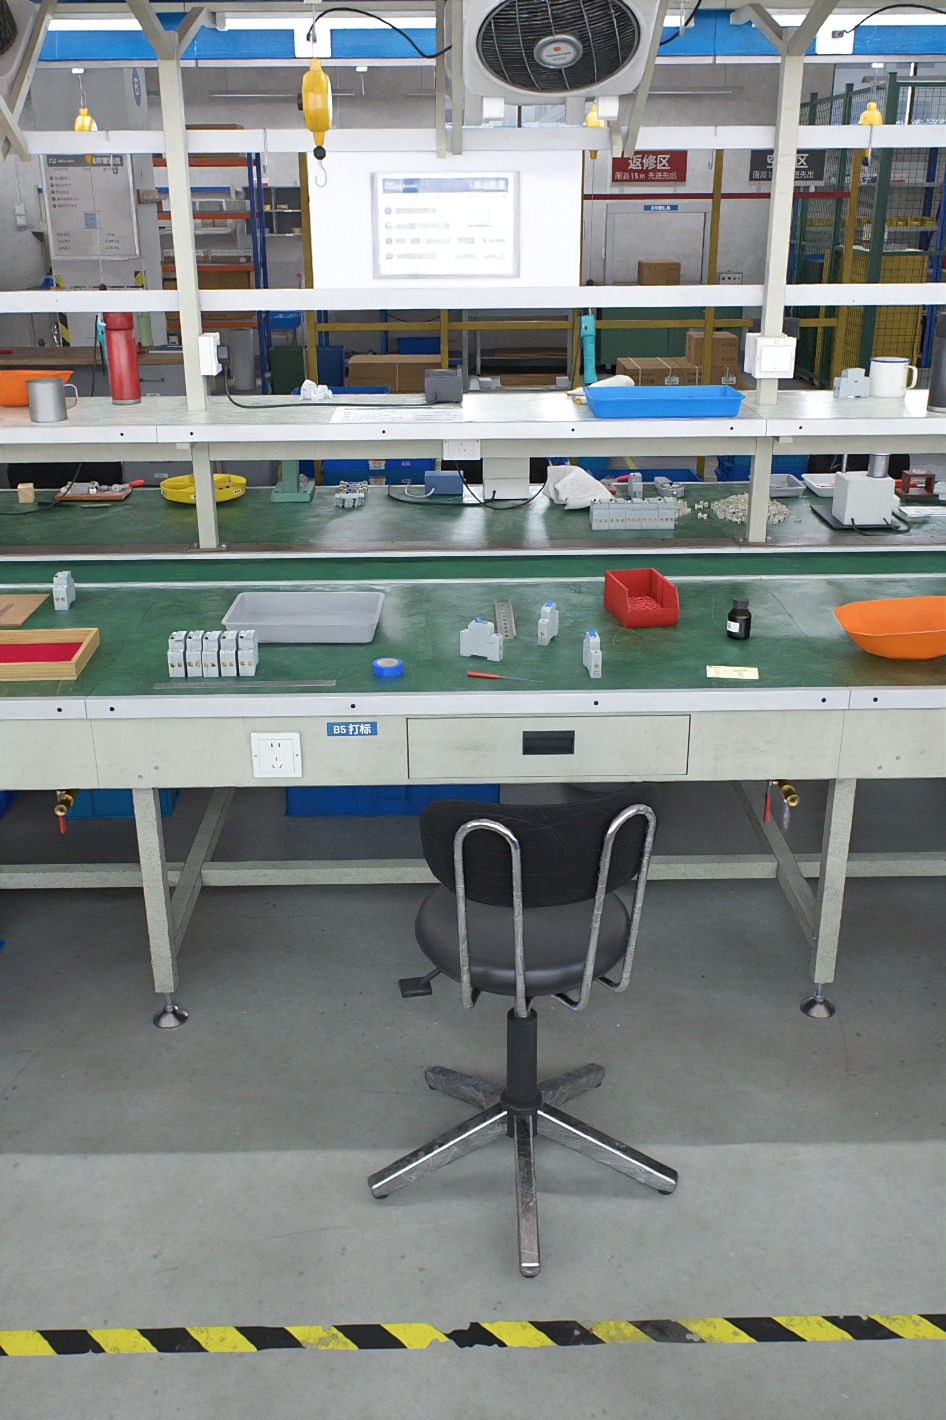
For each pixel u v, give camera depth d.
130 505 3.611
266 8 3.162
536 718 2.274
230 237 11.822
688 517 3.432
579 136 2.825
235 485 3.673
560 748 2.315
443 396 3.057
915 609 2.490
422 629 2.576
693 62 3.312
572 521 3.401
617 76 2.534
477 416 2.891
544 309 9.529
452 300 2.948
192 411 2.986
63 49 3.287
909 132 2.832
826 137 2.833
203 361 2.930
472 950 1.954
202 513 3.082
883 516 3.289
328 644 2.496
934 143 2.841
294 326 11.468
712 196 6.803
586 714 2.275
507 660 2.404
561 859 1.785
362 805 3.465
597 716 2.277
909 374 9.692
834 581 2.868
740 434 2.823
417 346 11.683
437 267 2.923
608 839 1.775
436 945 1.981
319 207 2.874
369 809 3.469
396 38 3.290
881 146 2.842
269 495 3.717
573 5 2.338
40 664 2.312
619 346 11.576
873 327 9.270
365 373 9.775
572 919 2.030
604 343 11.565
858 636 2.354
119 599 2.781
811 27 2.591
